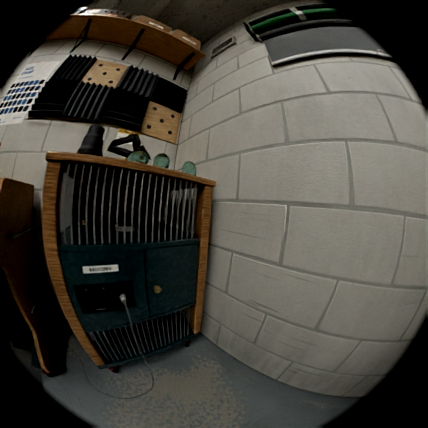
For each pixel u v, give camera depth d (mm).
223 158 654
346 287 244
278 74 385
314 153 348
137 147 629
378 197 188
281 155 441
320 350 229
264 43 363
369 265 197
